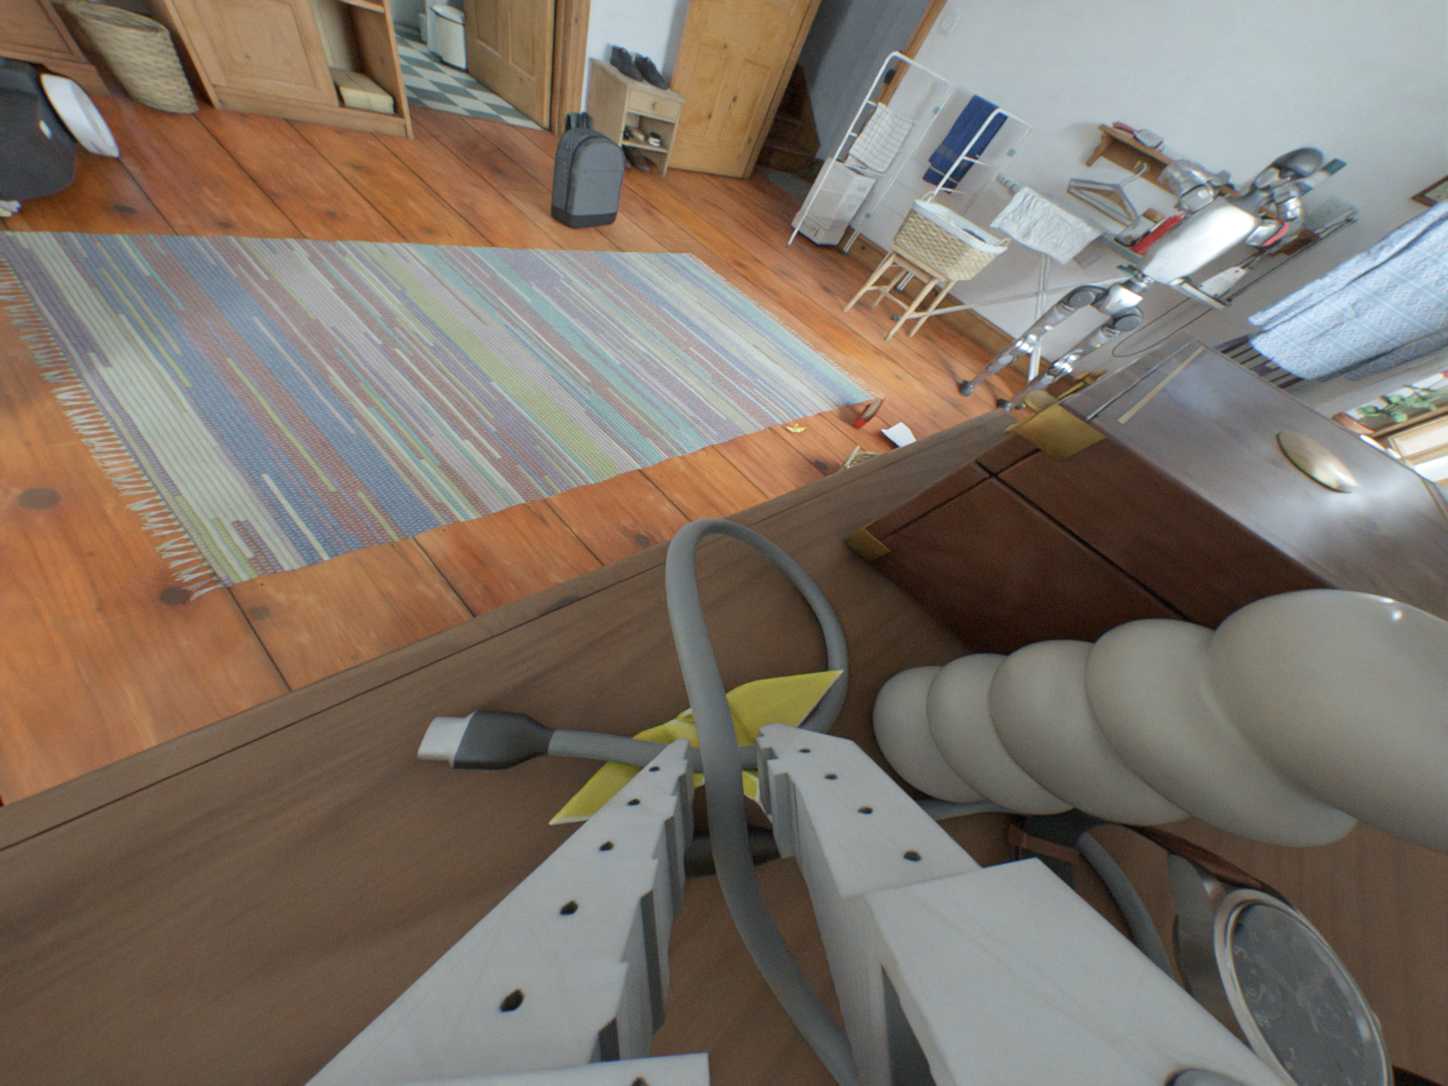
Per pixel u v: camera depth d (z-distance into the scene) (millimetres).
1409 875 191
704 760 81
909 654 175
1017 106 2325
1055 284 2575
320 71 1780
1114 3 1973
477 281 1605
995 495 142
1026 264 2617
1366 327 1497
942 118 2545
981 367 2752
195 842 88
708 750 80
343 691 110
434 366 1295
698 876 107
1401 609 72
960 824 141
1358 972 155
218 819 91
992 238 2190
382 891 93
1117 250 1952
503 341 1457
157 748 95
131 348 1027
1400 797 58
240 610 802
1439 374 1302
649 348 1705
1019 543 145
